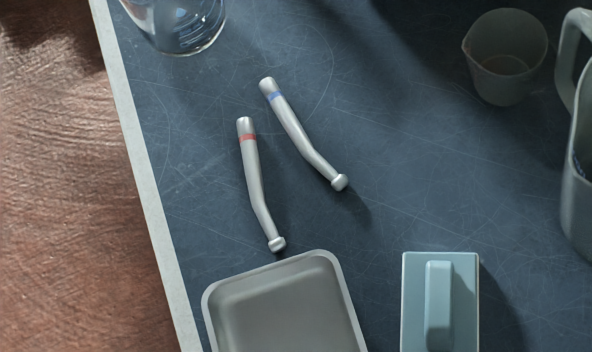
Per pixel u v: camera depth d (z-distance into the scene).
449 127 0.753
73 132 1.821
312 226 0.740
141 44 0.839
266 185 0.761
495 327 0.682
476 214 0.719
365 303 0.707
